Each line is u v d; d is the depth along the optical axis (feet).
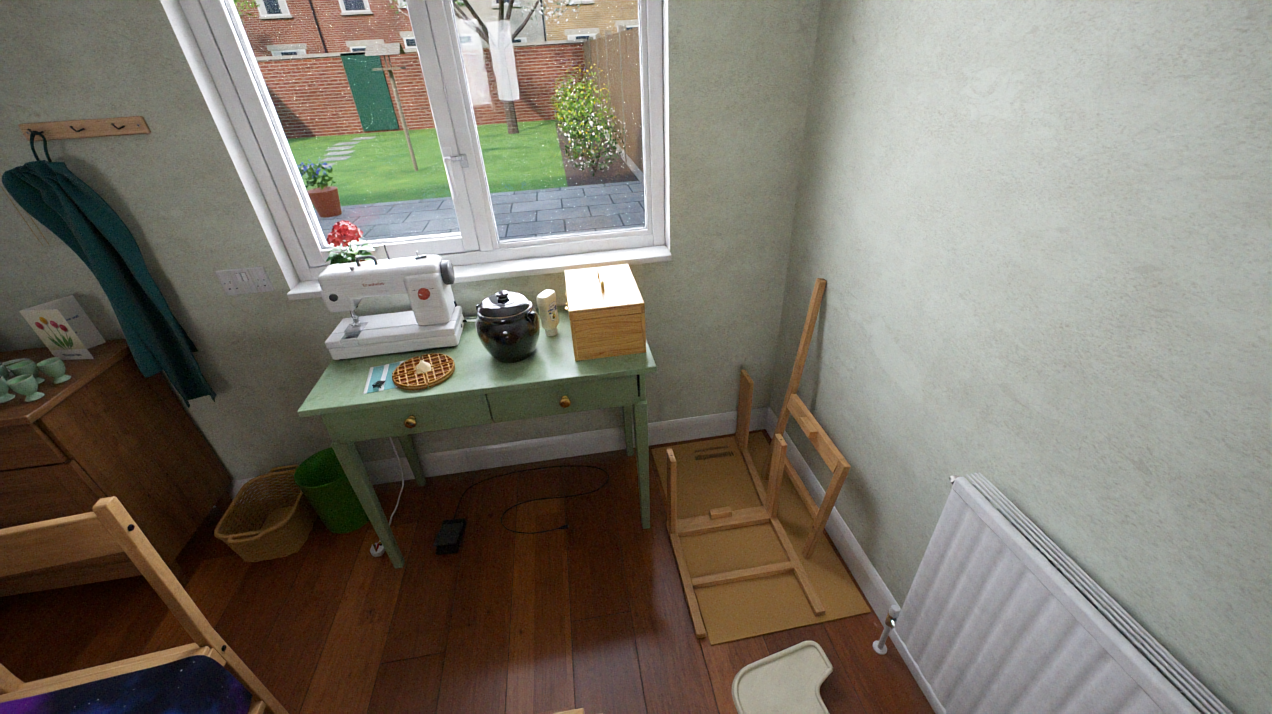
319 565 5.885
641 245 6.050
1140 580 2.561
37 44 4.096
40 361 5.036
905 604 4.168
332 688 4.713
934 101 3.532
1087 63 2.510
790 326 6.350
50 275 5.007
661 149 5.506
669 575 5.546
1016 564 2.989
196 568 5.936
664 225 5.967
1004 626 3.139
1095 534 2.765
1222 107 2.027
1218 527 2.211
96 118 4.408
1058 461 2.930
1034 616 2.913
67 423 4.578
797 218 5.802
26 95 4.253
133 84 4.324
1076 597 2.639
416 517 6.432
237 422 6.190
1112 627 2.497
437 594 5.489
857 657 4.718
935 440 3.949
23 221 4.729
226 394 5.972
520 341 4.726
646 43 4.994
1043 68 2.733
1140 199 2.353
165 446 5.604
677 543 5.784
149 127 4.500
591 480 6.835
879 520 4.878
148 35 4.172
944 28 3.366
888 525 4.736
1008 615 3.098
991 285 3.245
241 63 4.566
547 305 5.126
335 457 6.416
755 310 6.494
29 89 4.236
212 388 5.904
